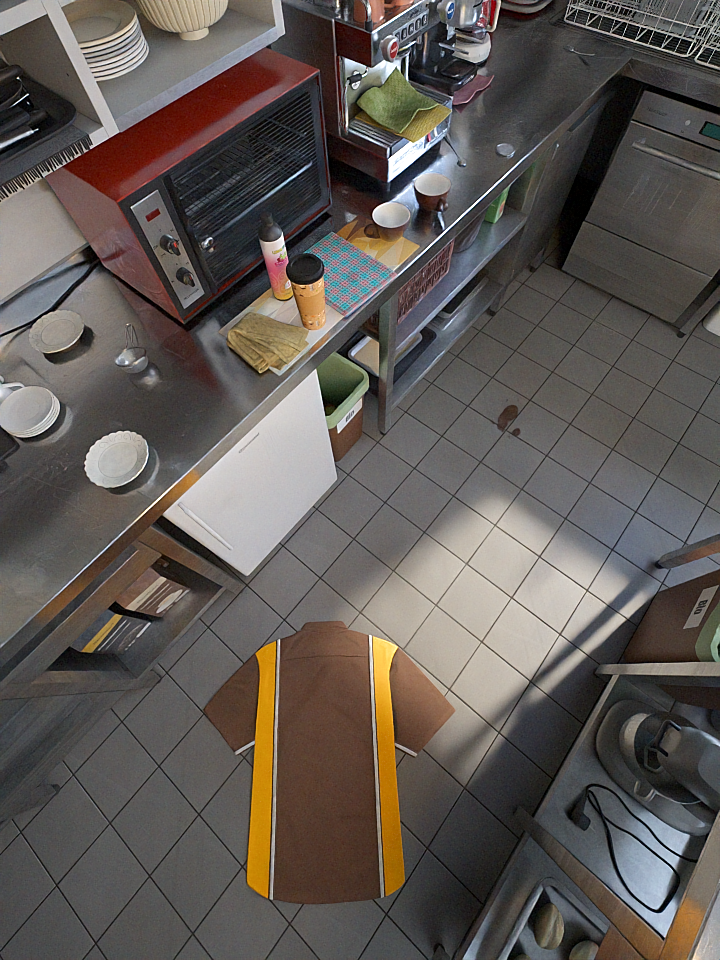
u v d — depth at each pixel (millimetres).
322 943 1267
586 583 1657
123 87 829
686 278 1901
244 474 1185
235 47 877
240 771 1448
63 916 1312
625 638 1574
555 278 2304
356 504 1821
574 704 1494
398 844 1349
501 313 2218
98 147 846
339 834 1364
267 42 912
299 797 1407
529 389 2024
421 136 1160
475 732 1471
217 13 848
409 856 1342
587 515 1767
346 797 1403
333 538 1764
